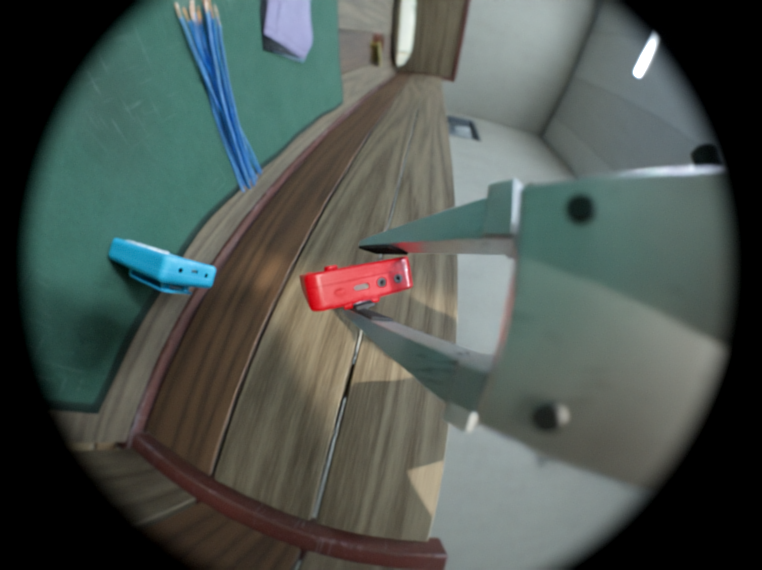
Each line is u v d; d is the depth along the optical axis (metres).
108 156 0.112
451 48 1.298
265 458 0.167
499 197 0.064
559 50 2.349
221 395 0.200
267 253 0.322
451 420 0.057
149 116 0.139
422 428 0.196
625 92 1.554
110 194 0.126
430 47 1.330
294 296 0.282
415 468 0.171
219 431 0.176
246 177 0.313
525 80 3.107
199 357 0.222
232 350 0.233
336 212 0.379
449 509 0.762
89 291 0.116
